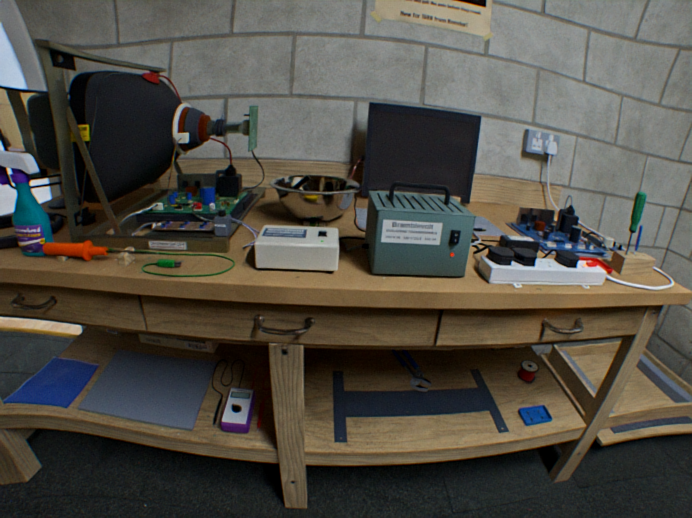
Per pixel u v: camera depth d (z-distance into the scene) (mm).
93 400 861
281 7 1047
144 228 829
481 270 725
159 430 836
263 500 969
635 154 1314
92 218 839
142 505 862
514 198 1348
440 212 647
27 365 1302
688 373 1348
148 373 1023
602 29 1105
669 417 1156
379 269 672
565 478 1039
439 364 1236
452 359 1265
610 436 1091
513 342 751
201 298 616
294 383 751
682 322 1402
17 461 847
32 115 851
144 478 948
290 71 1143
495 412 1015
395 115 1120
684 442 1178
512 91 1205
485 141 1277
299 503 948
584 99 1218
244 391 992
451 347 765
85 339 1123
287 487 909
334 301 634
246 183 1263
